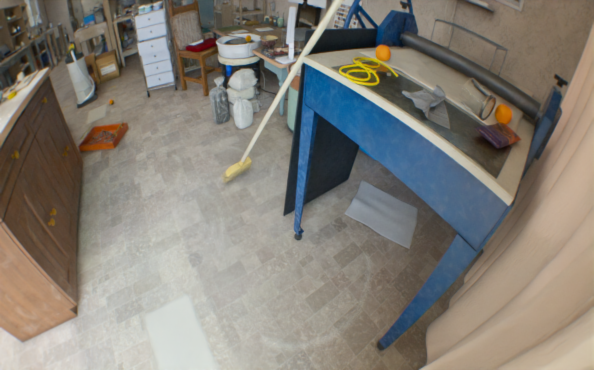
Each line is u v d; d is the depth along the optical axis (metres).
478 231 0.459
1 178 0.542
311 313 1.088
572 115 0.503
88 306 0.968
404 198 1.633
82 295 1.000
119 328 0.932
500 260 0.574
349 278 1.218
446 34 1.487
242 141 2.003
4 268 0.555
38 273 0.682
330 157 1.395
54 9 4.781
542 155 0.834
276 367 0.913
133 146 1.924
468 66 0.787
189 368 0.872
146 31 2.175
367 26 2.089
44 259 0.731
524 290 0.341
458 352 0.432
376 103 0.593
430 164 0.534
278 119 2.269
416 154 0.561
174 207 1.485
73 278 0.946
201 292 1.124
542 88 1.003
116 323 0.946
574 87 0.601
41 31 4.223
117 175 1.662
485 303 0.608
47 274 0.719
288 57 2.048
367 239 1.390
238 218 1.458
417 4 1.585
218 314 1.057
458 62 0.818
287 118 2.289
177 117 2.264
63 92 2.997
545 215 0.413
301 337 1.008
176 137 2.023
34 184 0.798
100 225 1.330
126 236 1.299
